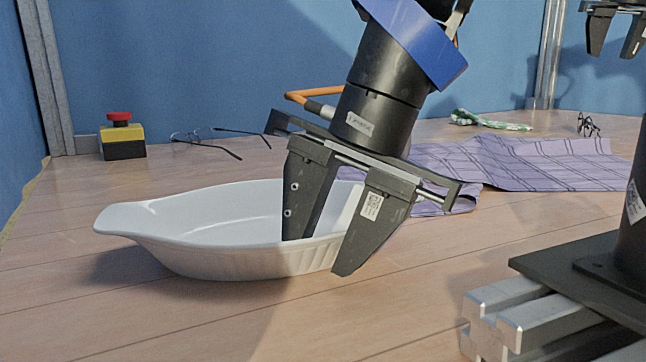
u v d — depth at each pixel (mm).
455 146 828
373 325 288
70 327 294
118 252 405
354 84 325
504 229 441
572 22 1280
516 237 422
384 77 284
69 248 417
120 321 299
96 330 290
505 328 225
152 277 358
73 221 486
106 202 547
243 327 289
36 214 510
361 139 292
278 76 1001
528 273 264
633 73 1157
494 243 409
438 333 279
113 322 298
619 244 253
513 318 225
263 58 978
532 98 1325
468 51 1229
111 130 759
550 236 423
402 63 282
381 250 398
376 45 286
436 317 296
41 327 296
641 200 234
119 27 841
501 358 231
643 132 234
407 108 292
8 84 612
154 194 576
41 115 804
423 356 258
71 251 410
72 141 811
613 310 222
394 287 335
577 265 258
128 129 769
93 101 856
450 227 448
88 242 429
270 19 963
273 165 719
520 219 467
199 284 345
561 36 1295
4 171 507
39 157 711
